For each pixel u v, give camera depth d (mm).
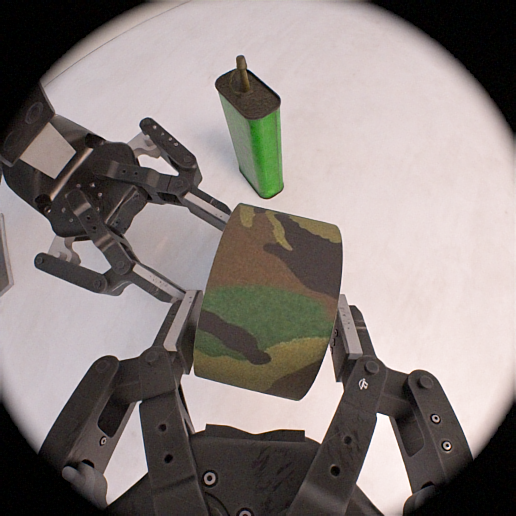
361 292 268
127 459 246
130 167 163
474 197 282
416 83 343
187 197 166
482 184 286
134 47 457
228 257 113
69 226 160
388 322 256
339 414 70
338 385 245
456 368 234
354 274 275
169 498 52
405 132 319
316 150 325
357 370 87
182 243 310
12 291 323
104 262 316
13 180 151
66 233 161
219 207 170
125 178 161
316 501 51
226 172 332
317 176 314
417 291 261
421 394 78
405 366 242
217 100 373
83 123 402
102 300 301
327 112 342
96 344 286
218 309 109
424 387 79
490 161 293
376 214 291
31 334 300
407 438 83
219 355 115
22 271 330
